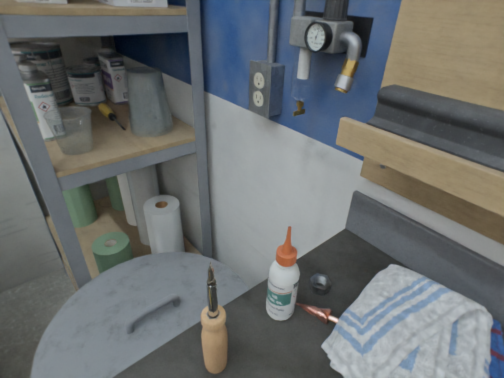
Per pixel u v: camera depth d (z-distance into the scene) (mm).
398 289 443
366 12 508
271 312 458
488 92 402
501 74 387
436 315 408
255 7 688
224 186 1048
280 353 422
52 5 648
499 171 320
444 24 415
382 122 436
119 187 1479
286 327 455
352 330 403
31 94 816
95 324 767
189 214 1361
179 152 948
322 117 645
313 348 430
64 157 813
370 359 374
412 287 440
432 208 507
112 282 887
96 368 684
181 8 784
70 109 1112
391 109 429
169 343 427
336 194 683
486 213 449
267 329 451
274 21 638
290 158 758
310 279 513
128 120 1049
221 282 907
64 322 784
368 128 407
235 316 466
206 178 1057
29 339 1353
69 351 719
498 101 398
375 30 506
